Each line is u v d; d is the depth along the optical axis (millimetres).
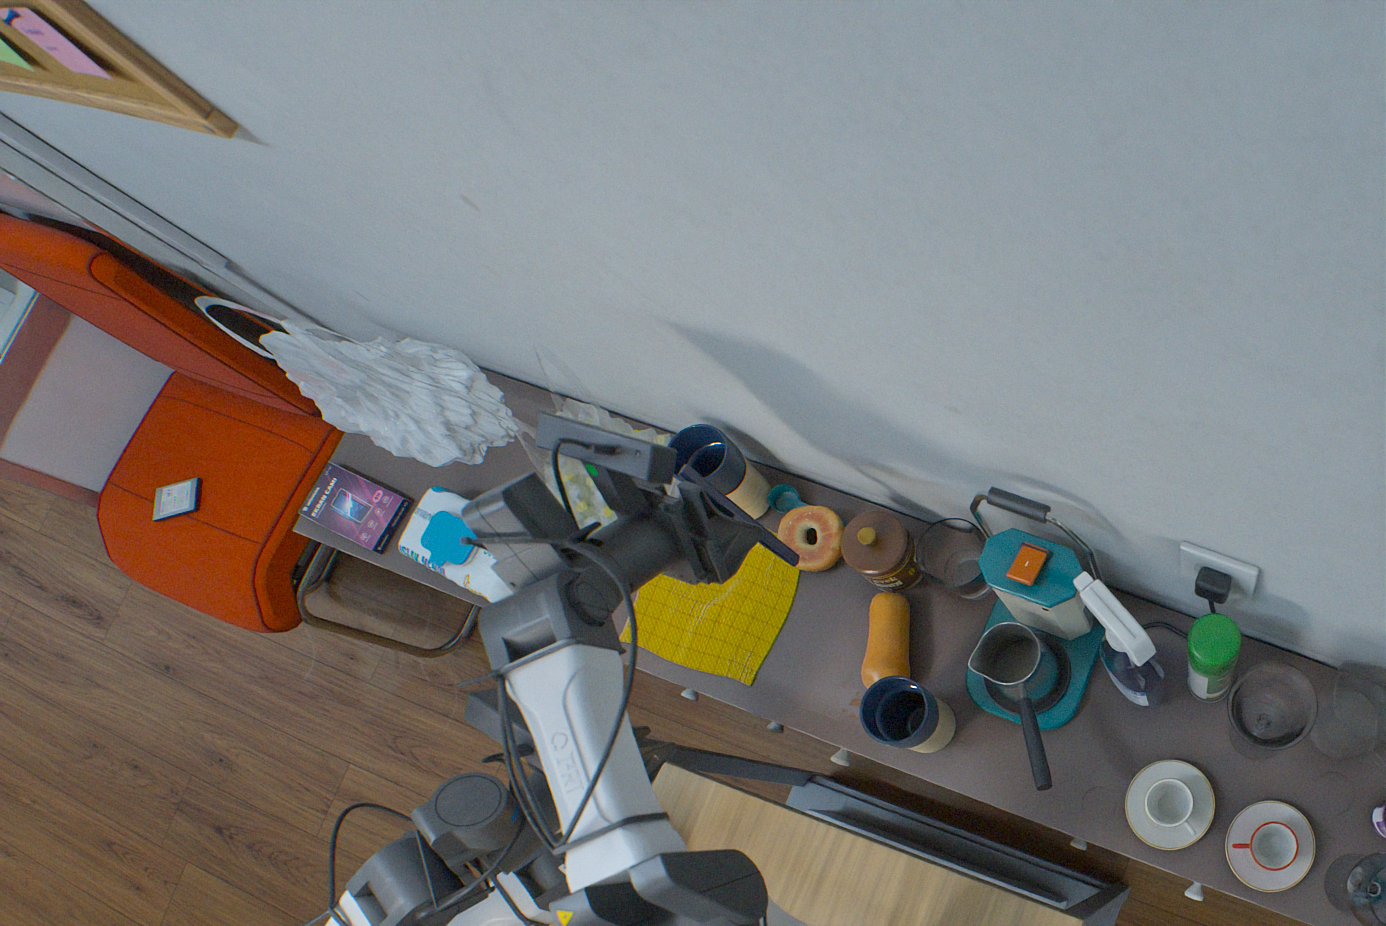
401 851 664
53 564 1827
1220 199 352
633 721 1783
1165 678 1007
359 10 402
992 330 530
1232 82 293
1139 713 1000
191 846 1724
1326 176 320
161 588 1383
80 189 811
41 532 1841
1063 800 982
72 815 1729
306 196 685
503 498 562
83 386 1290
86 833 1723
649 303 676
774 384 763
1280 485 600
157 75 514
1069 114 334
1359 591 747
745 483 969
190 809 1737
